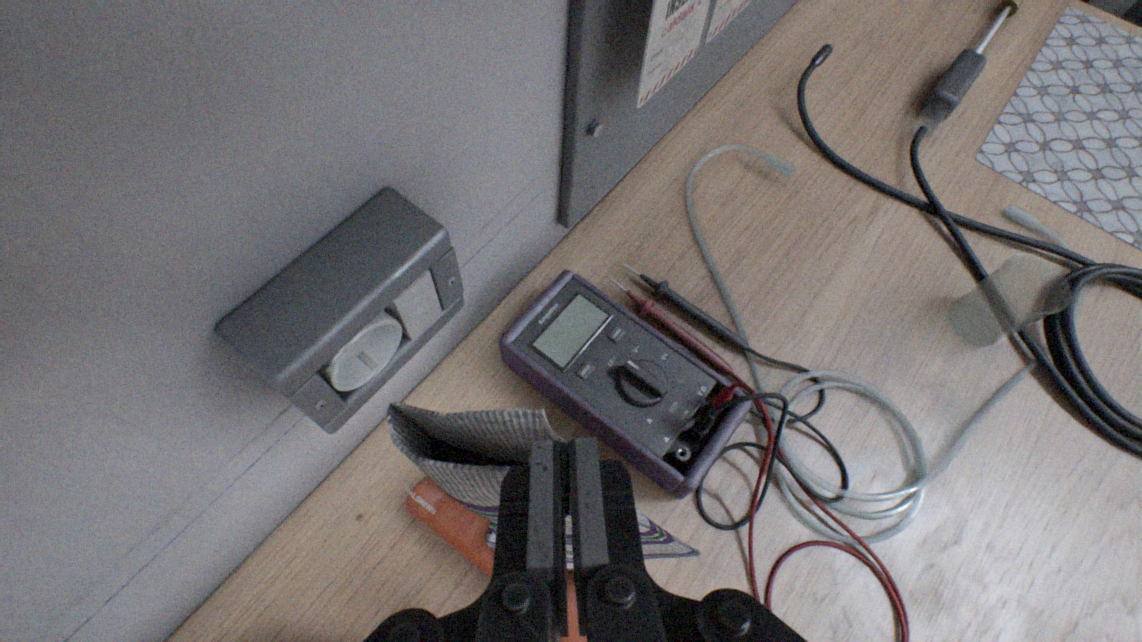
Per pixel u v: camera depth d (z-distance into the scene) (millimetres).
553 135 421
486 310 514
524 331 465
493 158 373
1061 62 706
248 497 376
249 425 330
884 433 487
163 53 180
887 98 665
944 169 621
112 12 163
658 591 108
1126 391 515
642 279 532
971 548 449
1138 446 484
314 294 271
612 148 494
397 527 435
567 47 366
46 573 271
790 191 598
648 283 530
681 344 514
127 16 166
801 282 549
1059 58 709
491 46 305
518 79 343
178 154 203
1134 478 480
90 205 189
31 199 174
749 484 462
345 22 226
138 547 315
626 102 460
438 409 477
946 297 550
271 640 399
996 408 502
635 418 437
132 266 214
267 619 405
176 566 356
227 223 237
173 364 258
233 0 187
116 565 308
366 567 422
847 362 514
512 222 451
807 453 476
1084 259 561
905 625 418
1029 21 740
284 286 272
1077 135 652
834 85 671
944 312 542
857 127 643
